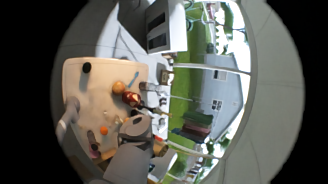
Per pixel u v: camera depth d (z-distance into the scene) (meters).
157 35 1.050
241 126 1.535
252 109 1.321
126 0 0.475
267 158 0.264
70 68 0.114
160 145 0.588
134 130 0.131
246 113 1.459
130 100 0.467
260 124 0.835
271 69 0.630
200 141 1.751
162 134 2.590
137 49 1.220
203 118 1.731
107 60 0.350
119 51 0.923
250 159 0.646
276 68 0.479
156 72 1.845
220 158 1.859
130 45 1.063
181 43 1.066
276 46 0.323
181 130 1.868
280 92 0.415
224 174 1.182
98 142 0.308
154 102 1.981
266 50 0.667
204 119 1.683
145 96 0.741
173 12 0.744
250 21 0.843
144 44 1.320
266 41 0.564
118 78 0.461
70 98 0.115
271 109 0.607
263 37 0.614
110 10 0.395
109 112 0.423
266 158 0.284
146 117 0.202
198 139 1.684
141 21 1.030
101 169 0.220
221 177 1.116
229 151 1.703
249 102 1.404
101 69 0.328
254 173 0.300
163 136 2.676
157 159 1.394
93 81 0.292
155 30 1.033
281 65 0.333
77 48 0.267
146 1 0.818
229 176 0.897
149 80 1.695
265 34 0.500
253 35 1.004
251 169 0.438
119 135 0.105
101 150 0.313
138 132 0.128
